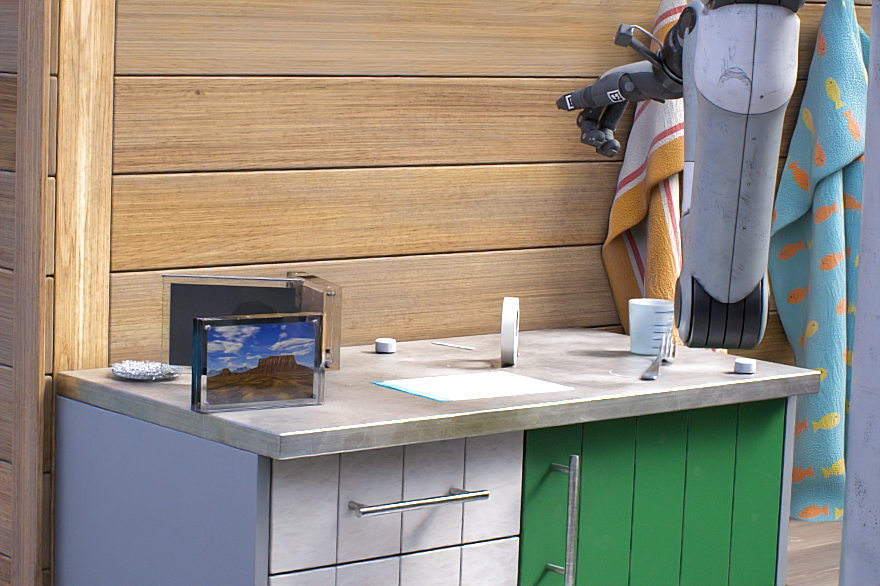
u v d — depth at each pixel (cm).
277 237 311.0
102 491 284.0
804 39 373.3
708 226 260.2
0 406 298.4
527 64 335.8
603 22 344.5
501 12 331.5
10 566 298.7
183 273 302.1
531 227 340.0
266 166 308.5
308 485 263.6
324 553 266.2
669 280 343.1
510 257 338.1
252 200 307.7
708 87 252.5
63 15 286.2
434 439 269.5
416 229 326.2
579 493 291.5
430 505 269.8
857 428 242.0
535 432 285.1
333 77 314.1
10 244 294.2
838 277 365.6
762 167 256.2
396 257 324.7
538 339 332.8
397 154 322.5
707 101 253.8
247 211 307.4
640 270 353.0
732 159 255.3
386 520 271.6
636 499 297.9
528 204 339.1
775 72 250.1
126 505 280.0
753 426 310.6
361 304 321.5
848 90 365.6
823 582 327.1
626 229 347.8
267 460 259.5
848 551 243.9
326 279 317.1
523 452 284.9
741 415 308.8
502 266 337.3
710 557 308.2
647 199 344.8
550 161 341.0
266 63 306.5
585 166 345.5
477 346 324.2
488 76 331.6
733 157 255.1
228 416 264.5
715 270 261.9
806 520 366.3
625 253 352.3
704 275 262.8
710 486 306.5
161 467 273.6
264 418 264.1
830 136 364.6
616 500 295.5
